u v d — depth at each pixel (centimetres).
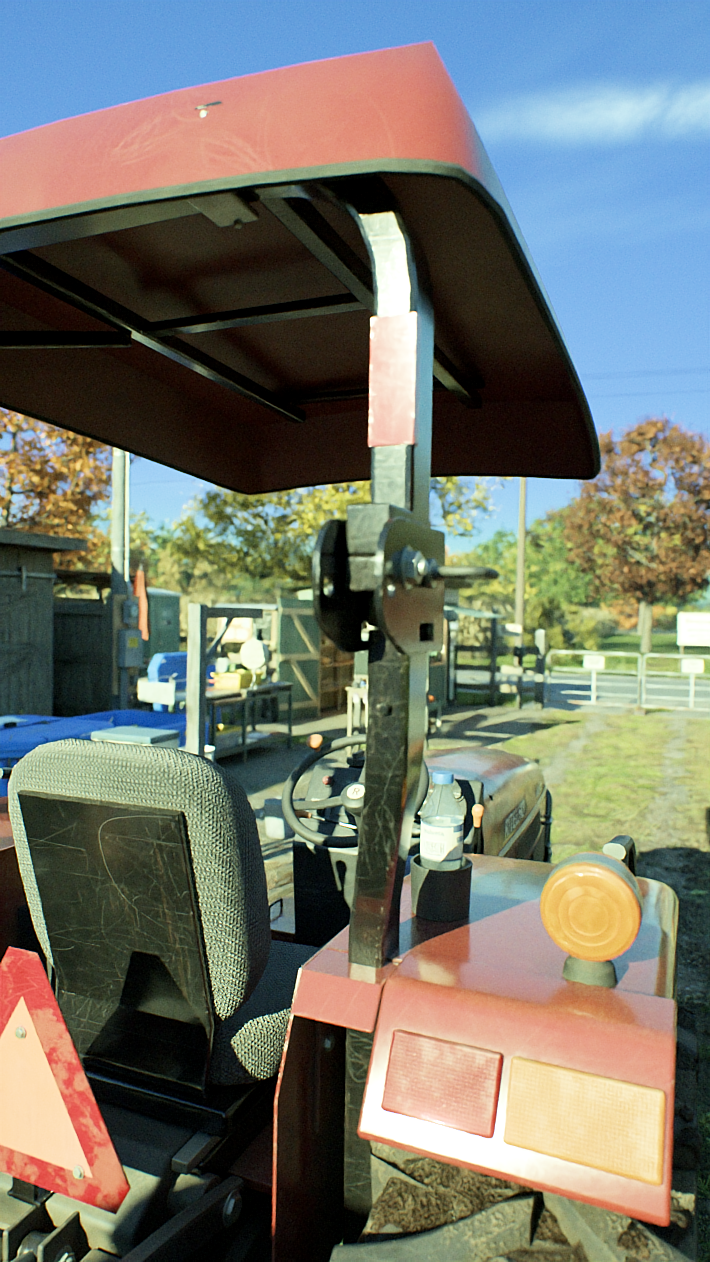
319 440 248.2
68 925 127.8
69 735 625.2
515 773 286.0
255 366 205.9
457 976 98.7
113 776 117.1
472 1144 86.3
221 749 902.0
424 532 86.4
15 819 127.9
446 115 82.2
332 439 246.6
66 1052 103.8
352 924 102.3
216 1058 124.7
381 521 80.3
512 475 230.2
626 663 3101.1
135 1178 115.1
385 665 87.1
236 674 939.4
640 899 97.3
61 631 1209.9
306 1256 105.0
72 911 126.5
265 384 218.6
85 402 195.7
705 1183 252.9
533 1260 83.3
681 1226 87.2
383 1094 90.6
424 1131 88.3
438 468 238.1
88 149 99.5
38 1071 105.6
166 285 161.1
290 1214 100.3
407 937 111.1
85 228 107.8
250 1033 126.3
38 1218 113.9
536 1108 85.1
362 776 217.5
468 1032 91.7
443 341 184.4
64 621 1207.4
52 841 123.7
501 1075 88.5
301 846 235.4
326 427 245.0
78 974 130.2
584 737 1194.1
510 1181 91.8
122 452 1092.5
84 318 175.3
